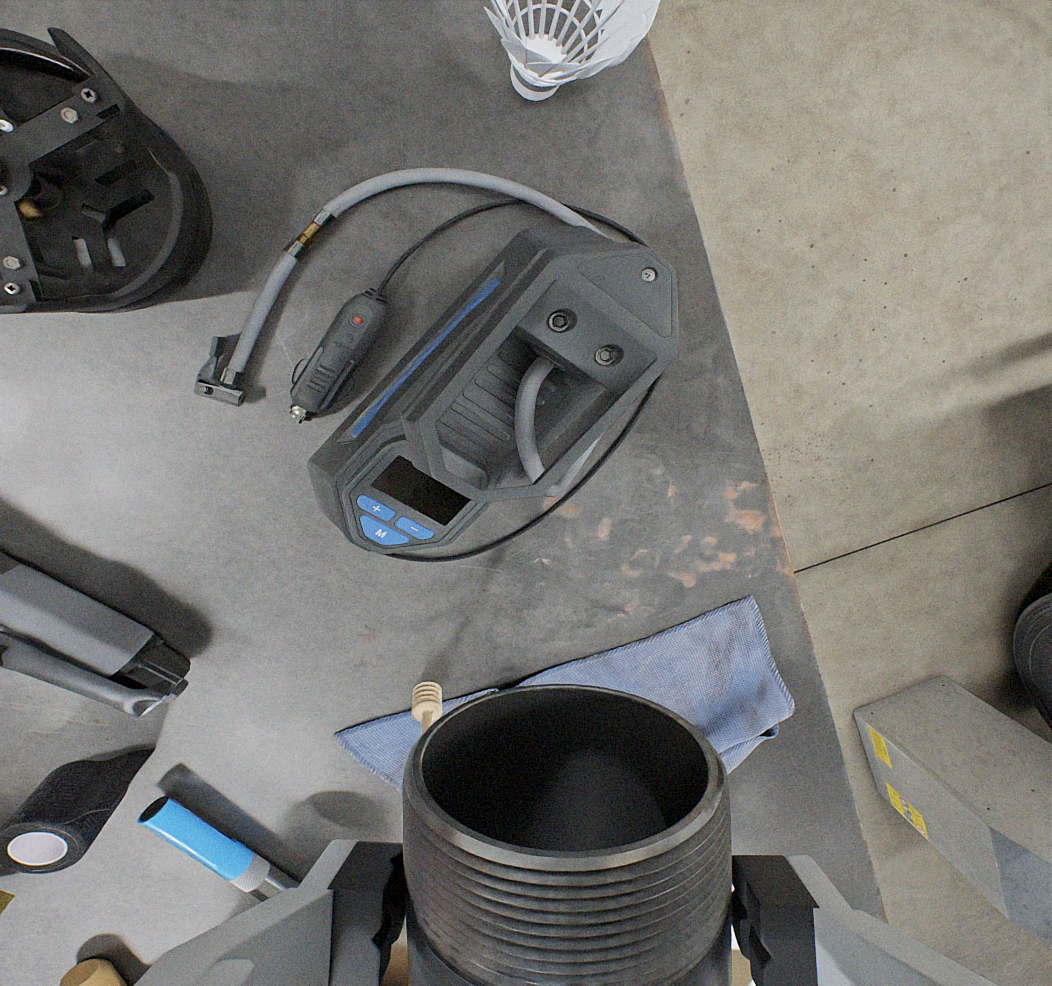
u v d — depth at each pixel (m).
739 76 1.081
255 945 0.080
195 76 0.265
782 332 1.260
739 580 0.410
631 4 0.223
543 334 0.190
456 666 0.391
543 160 0.301
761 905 0.088
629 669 0.416
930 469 1.447
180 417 0.310
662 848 0.079
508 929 0.078
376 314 0.291
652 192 0.316
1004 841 1.317
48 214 0.251
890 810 1.850
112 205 0.254
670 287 0.186
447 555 0.364
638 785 0.125
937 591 1.583
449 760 0.117
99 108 0.213
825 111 1.128
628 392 0.187
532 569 0.377
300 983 0.085
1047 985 2.395
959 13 1.114
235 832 0.403
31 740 0.355
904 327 1.308
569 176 0.306
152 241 0.261
